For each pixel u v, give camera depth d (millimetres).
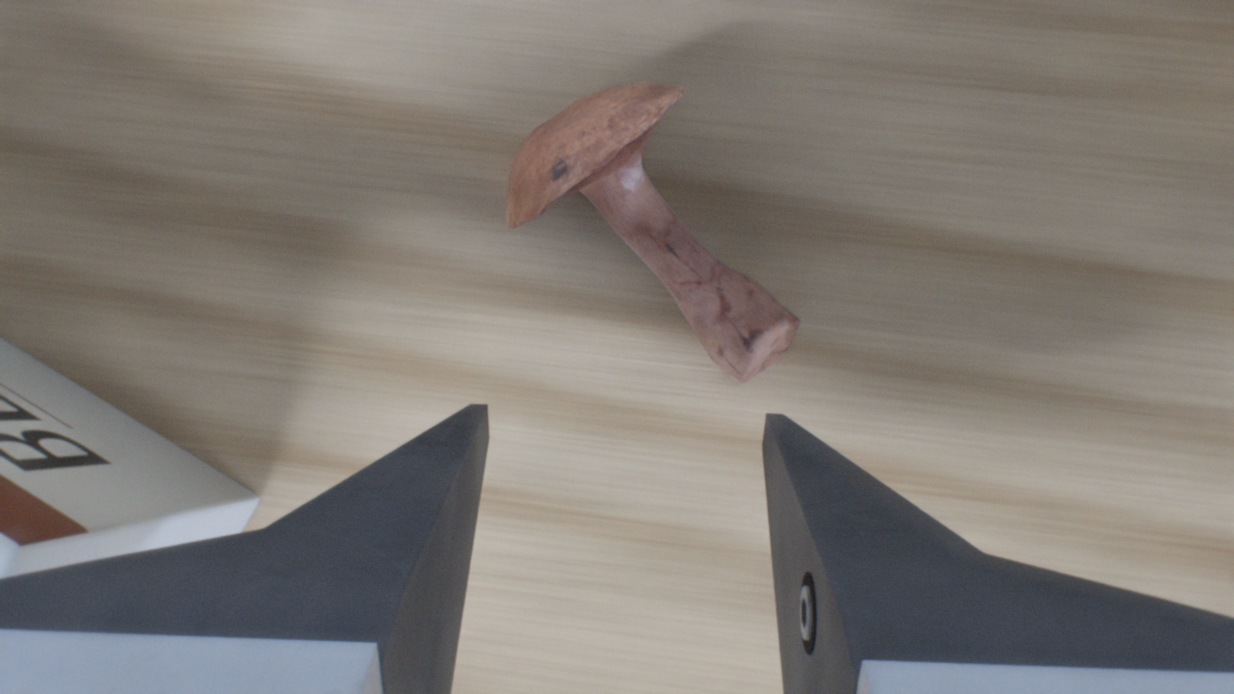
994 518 181
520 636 185
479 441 136
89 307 194
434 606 107
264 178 194
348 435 189
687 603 183
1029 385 183
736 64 190
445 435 131
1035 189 185
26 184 197
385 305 191
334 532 103
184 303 193
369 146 193
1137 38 186
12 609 89
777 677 181
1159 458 180
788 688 116
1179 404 181
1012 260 184
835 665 92
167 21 198
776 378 185
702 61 191
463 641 185
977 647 87
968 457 182
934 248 185
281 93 195
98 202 196
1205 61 185
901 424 183
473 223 191
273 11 196
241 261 193
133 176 196
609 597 184
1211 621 90
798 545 113
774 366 186
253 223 193
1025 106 186
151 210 195
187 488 170
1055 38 187
